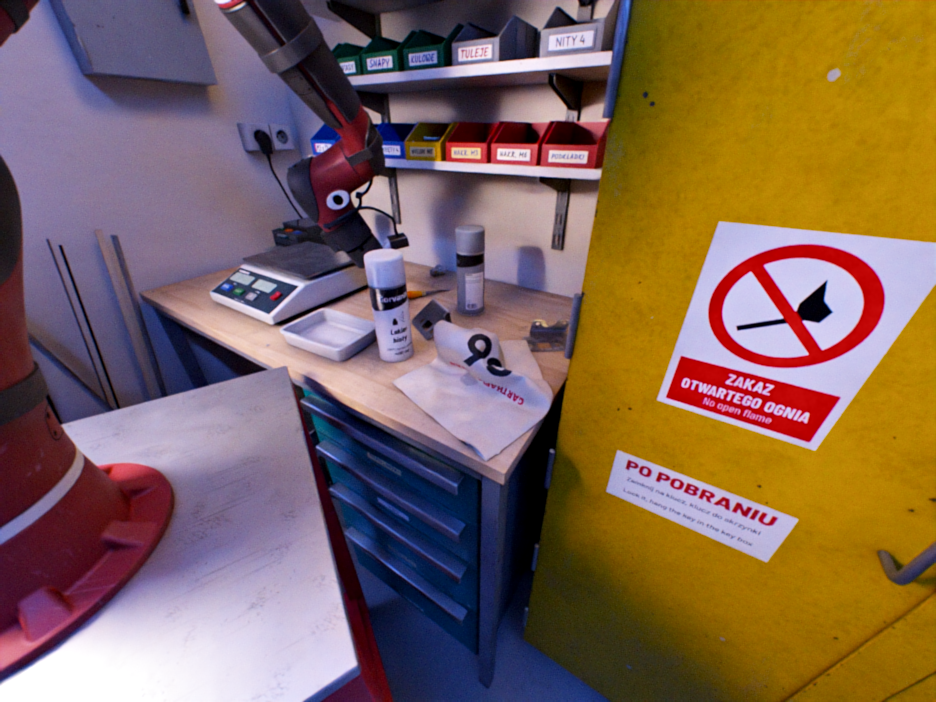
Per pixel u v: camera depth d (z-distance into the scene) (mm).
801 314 313
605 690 805
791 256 300
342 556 833
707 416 399
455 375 609
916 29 221
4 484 250
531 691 887
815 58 247
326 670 256
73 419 911
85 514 302
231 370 1222
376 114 997
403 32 856
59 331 848
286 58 479
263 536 341
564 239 872
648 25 284
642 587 584
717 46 269
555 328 747
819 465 361
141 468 397
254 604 292
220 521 354
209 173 1017
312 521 355
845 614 417
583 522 590
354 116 582
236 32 983
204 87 956
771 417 364
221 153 1029
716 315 349
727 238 317
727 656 551
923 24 219
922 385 292
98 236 836
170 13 815
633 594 604
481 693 884
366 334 681
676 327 375
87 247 850
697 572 508
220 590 301
